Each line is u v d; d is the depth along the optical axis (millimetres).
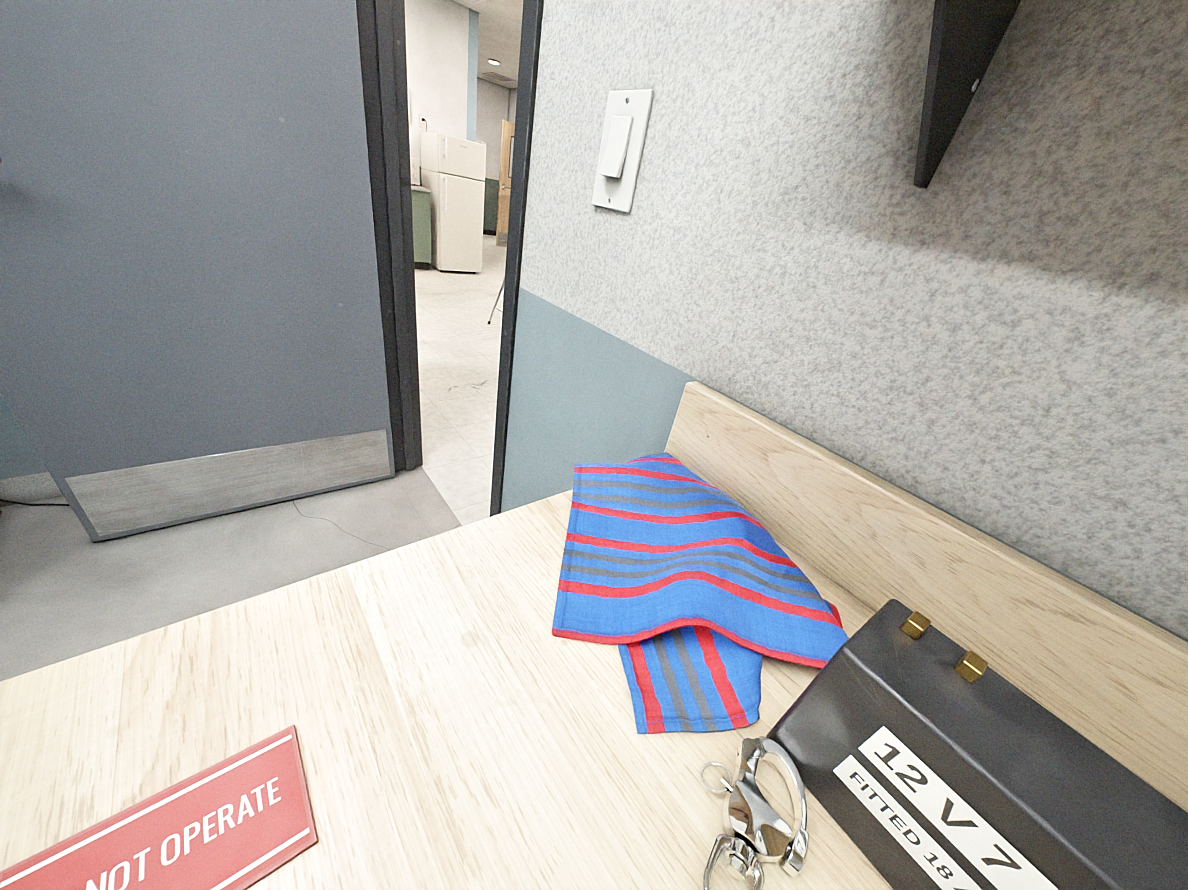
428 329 3344
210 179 989
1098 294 233
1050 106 231
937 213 278
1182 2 193
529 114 573
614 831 193
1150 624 238
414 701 225
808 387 369
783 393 387
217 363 1180
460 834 183
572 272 584
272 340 1230
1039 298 251
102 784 174
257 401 1288
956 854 167
